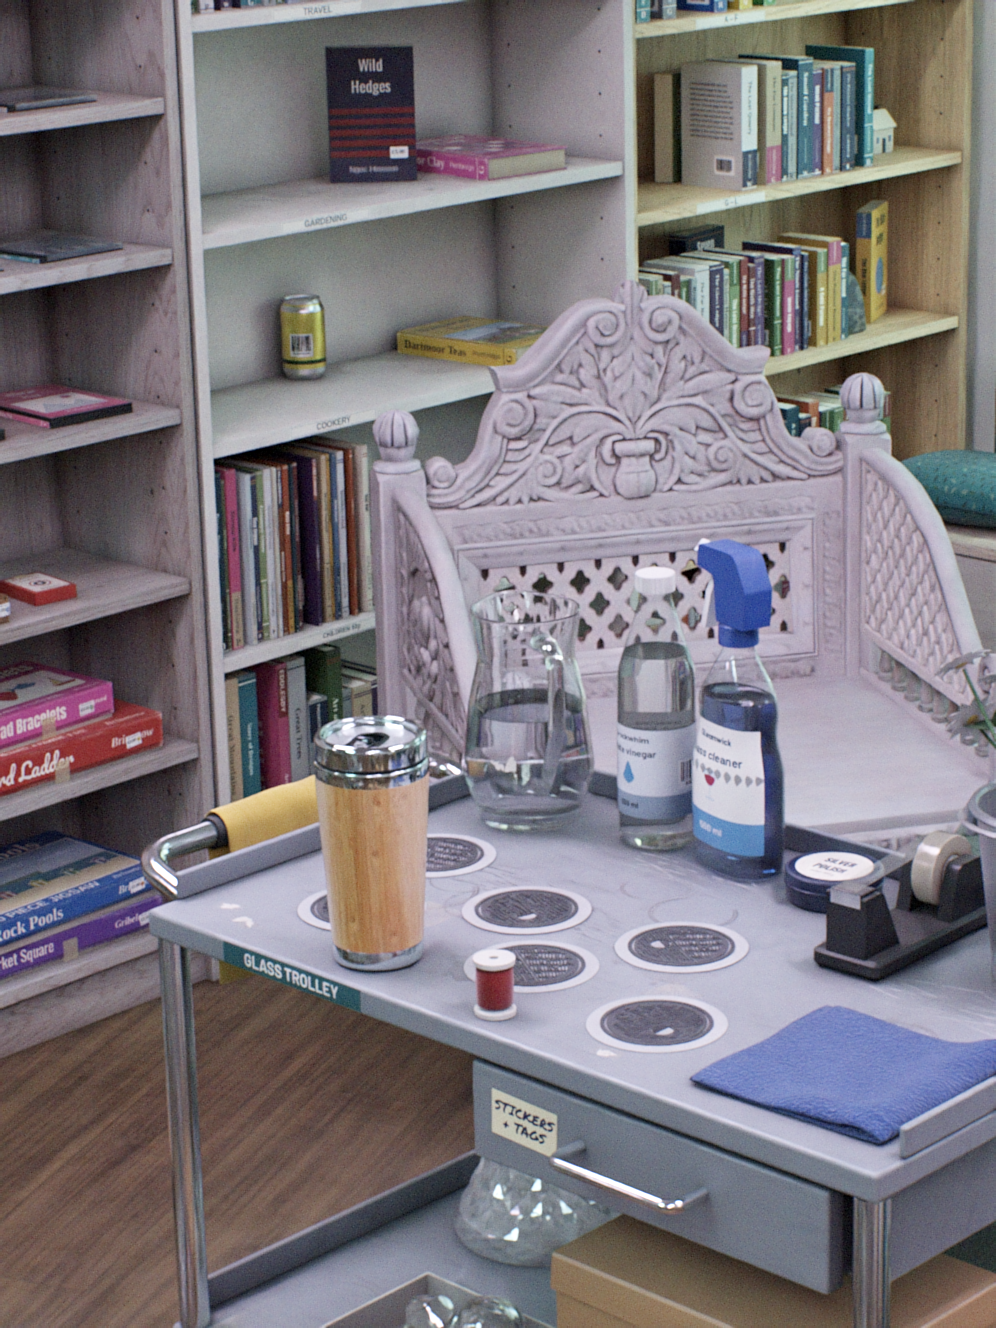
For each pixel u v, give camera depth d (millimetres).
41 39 4367
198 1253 2556
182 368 4321
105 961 4420
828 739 4203
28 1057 4336
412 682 4232
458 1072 4256
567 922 2430
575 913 2444
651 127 5347
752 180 5194
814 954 2334
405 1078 4241
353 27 4815
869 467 4359
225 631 4503
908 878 2395
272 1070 4276
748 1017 2251
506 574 4332
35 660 4594
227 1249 3784
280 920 2452
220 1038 4383
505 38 5008
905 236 5685
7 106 4092
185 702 4476
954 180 5583
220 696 4485
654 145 5361
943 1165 2062
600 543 4343
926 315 5650
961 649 4094
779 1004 2272
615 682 4394
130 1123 4127
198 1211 2547
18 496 4516
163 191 4260
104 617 4562
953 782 4026
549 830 2632
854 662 4468
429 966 2356
